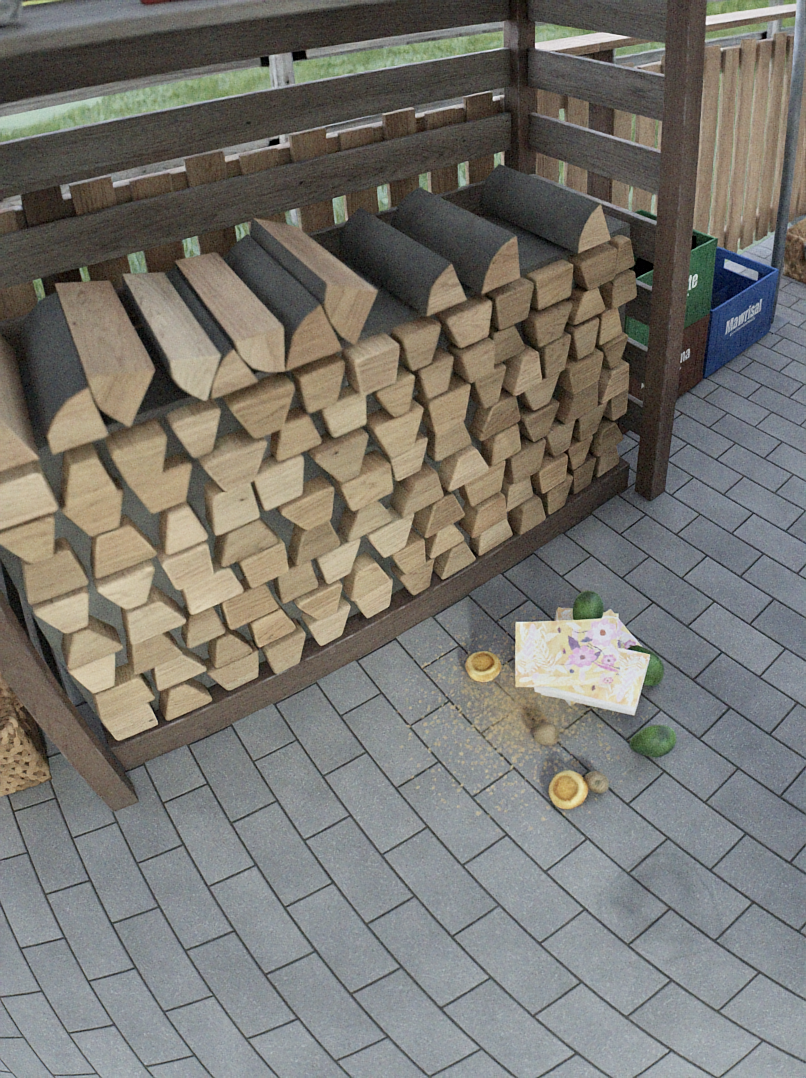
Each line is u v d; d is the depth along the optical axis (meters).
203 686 1.118
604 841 0.930
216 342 1.040
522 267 1.440
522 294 1.397
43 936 0.592
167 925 0.697
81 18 0.858
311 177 1.559
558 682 1.166
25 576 0.848
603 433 1.696
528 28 1.831
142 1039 0.449
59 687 0.850
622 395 1.715
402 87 1.662
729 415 2.101
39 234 1.199
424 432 1.359
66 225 1.230
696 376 2.226
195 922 0.716
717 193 2.742
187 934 0.689
